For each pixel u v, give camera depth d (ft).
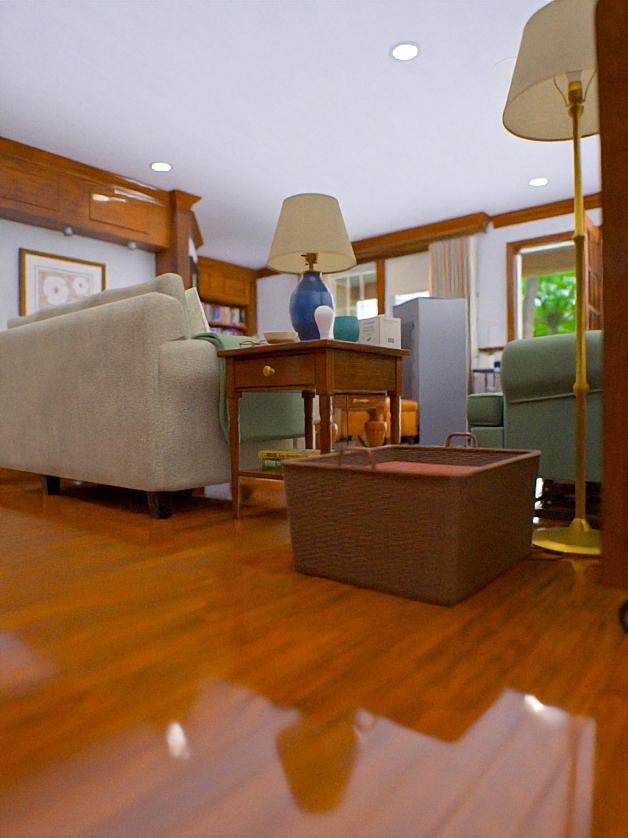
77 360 7.220
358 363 5.956
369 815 1.704
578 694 2.404
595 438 5.494
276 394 7.428
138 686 2.544
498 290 19.336
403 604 3.593
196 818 1.695
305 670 2.701
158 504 6.396
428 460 5.388
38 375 7.988
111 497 8.049
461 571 3.549
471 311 19.508
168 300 6.388
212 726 2.217
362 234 21.254
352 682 2.574
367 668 2.712
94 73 10.494
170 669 2.716
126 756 2.012
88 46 9.657
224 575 4.266
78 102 11.515
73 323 7.263
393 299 22.468
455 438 15.904
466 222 19.203
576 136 4.880
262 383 6.070
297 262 7.293
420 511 3.565
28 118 12.073
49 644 2.998
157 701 2.411
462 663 2.743
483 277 19.667
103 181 15.159
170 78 10.767
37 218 14.018
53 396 7.721
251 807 1.746
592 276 16.317
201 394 6.681
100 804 1.751
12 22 8.899
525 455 4.355
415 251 21.303
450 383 15.809
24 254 14.339
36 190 13.799
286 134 13.217
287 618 3.381
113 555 4.860
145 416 6.299
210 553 4.917
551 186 16.471
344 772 1.920
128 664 2.768
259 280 26.788
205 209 18.275
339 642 3.023
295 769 1.940
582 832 1.595
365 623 3.286
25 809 1.716
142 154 14.105
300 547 4.273
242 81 10.943
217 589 3.936
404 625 3.245
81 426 7.258
